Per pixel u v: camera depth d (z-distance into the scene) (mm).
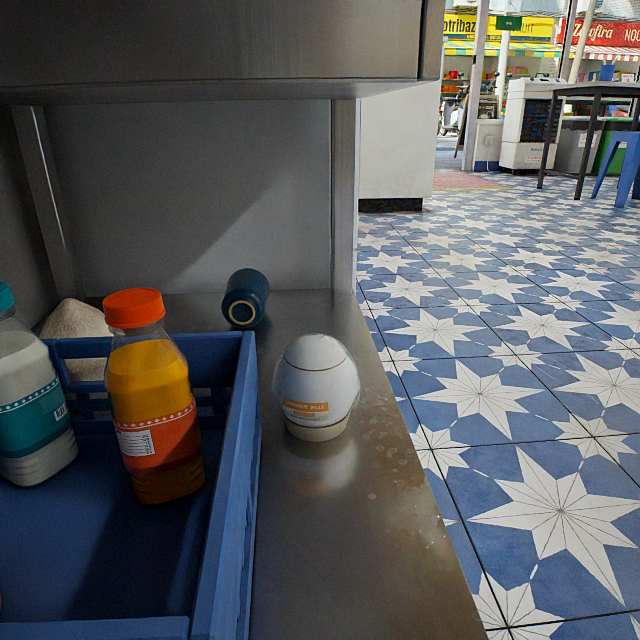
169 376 346
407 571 346
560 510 624
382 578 341
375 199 2574
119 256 895
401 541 371
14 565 334
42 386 390
